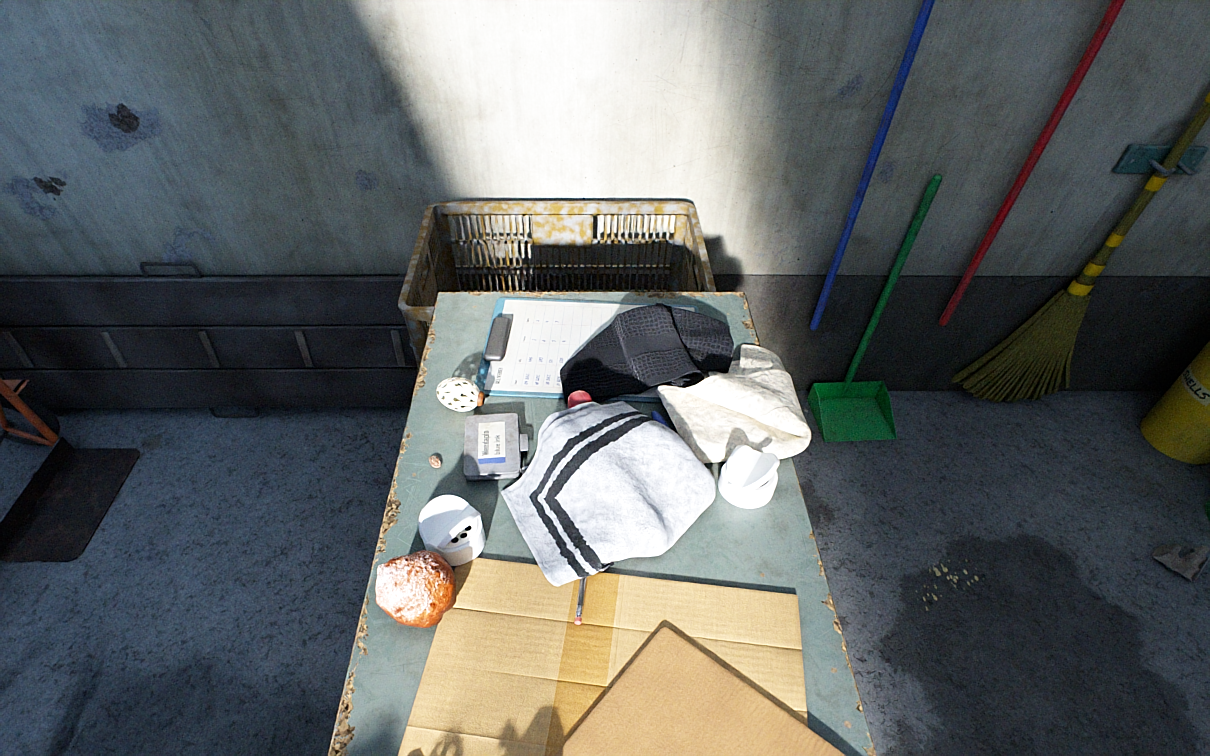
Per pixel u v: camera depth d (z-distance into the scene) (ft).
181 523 5.420
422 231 4.272
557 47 4.070
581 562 2.087
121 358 5.700
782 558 2.221
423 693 1.890
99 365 5.774
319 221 4.991
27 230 5.013
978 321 5.862
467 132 4.477
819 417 6.181
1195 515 5.585
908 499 5.668
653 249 4.825
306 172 4.683
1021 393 6.320
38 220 4.948
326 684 4.542
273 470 5.807
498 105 4.339
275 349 5.693
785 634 2.023
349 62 4.120
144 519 5.443
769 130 4.494
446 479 2.431
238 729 4.333
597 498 2.172
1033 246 5.253
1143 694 4.551
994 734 4.362
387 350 5.723
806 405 6.422
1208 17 3.936
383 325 5.575
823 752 1.780
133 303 5.371
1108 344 6.104
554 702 1.878
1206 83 4.267
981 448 6.074
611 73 4.193
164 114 4.353
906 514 5.561
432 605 1.899
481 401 2.607
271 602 4.952
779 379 2.670
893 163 4.691
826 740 1.827
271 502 5.574
